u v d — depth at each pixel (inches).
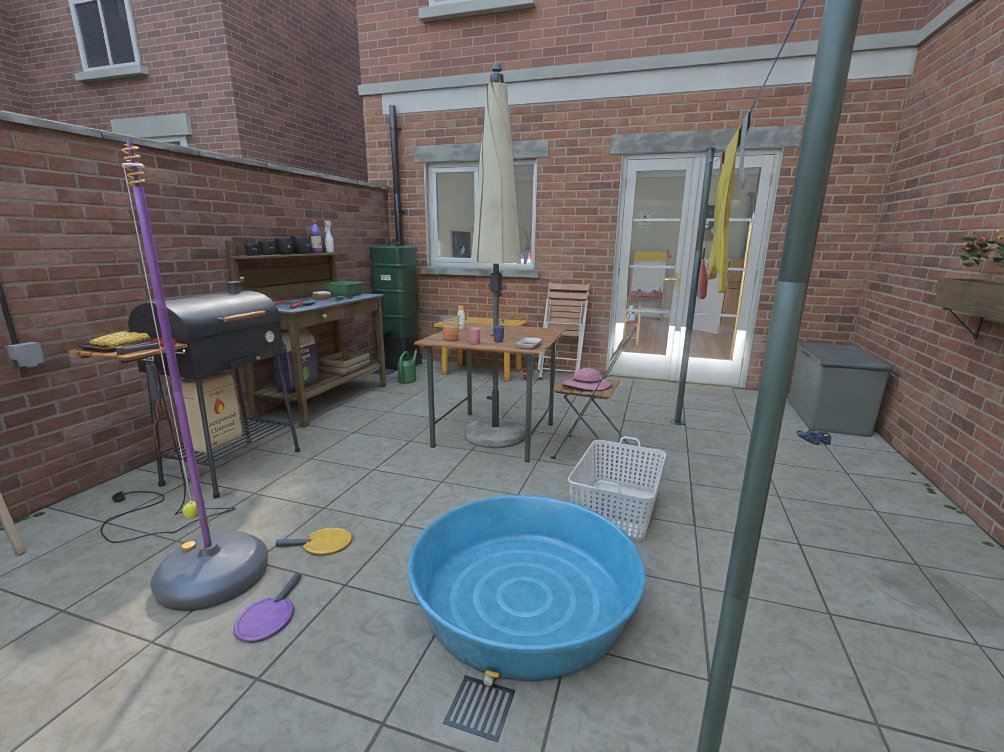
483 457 121.69
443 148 190.14
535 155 180.15
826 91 28.49
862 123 148.33
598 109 169.80
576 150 175.57
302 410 137.88
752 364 176.75
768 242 164.70
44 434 96.13
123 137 103.42
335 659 63.09
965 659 64.08
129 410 111.28
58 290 95.86
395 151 193.40
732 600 39.18
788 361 33.11
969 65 113.59
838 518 96.54
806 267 31.28
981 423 96.76
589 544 83.37
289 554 83.86
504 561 82.15
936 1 132.00
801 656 64.29
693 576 79.38
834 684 60.27
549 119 175.52
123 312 107.96
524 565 81.18
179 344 91.94
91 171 99.28
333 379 156.61
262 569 77.70
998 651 65.41
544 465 117.78
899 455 125.46
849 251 158.28
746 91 155.11
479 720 55.15
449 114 186.14
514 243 116.39
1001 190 98.07
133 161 60.06
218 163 126.67
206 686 59.10
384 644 65.47
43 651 63.82
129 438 111.90
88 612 70.52
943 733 54.42
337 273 177.23
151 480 108.52
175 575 72.03
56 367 96.87
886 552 86.15
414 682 59.90
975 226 105.18
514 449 126.59
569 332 187.03
